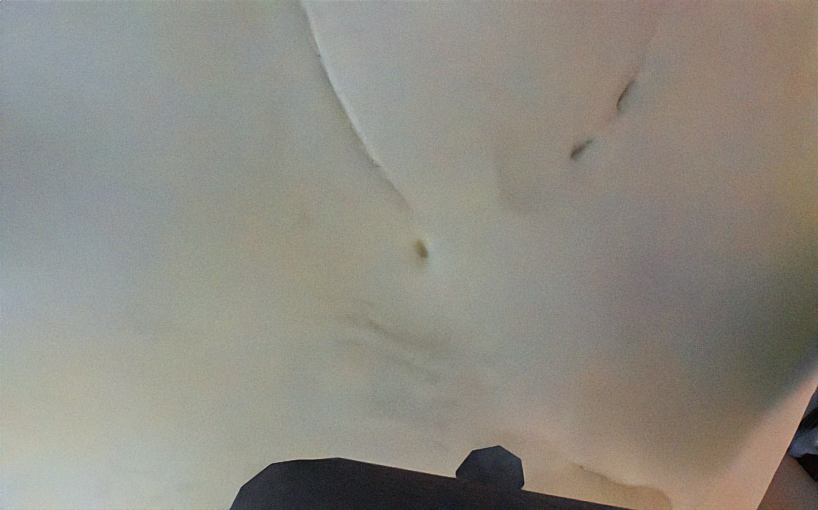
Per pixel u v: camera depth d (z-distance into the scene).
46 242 0.137
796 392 0.175
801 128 0.150
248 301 0.137
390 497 0.062
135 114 0.134
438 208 0.137
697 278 0.145
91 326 0.138
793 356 0.160
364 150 0.135
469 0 0.134
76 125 0.135
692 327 0.147
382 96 0.134
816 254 0.156
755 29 0.147
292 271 0.137
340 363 0.139
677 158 0.142
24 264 0.138
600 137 0.139
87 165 0.135
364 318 0.139
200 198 0.134
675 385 0.148
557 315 0.140
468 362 0.140
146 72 0.134
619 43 0.139
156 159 0.134
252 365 0.139
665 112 0.141
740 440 0.159
